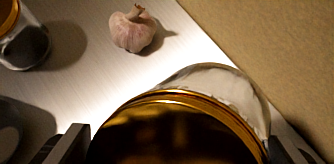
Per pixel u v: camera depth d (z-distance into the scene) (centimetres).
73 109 38.5
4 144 33.2
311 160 12.0
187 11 41.6
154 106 11.2
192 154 11.2
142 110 11.4
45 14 43.2
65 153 10.6
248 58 34.1
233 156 10.7
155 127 11.4
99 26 41.8
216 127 10.7
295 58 25.7
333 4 18.2
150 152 11.6
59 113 38.5
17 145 35.3
